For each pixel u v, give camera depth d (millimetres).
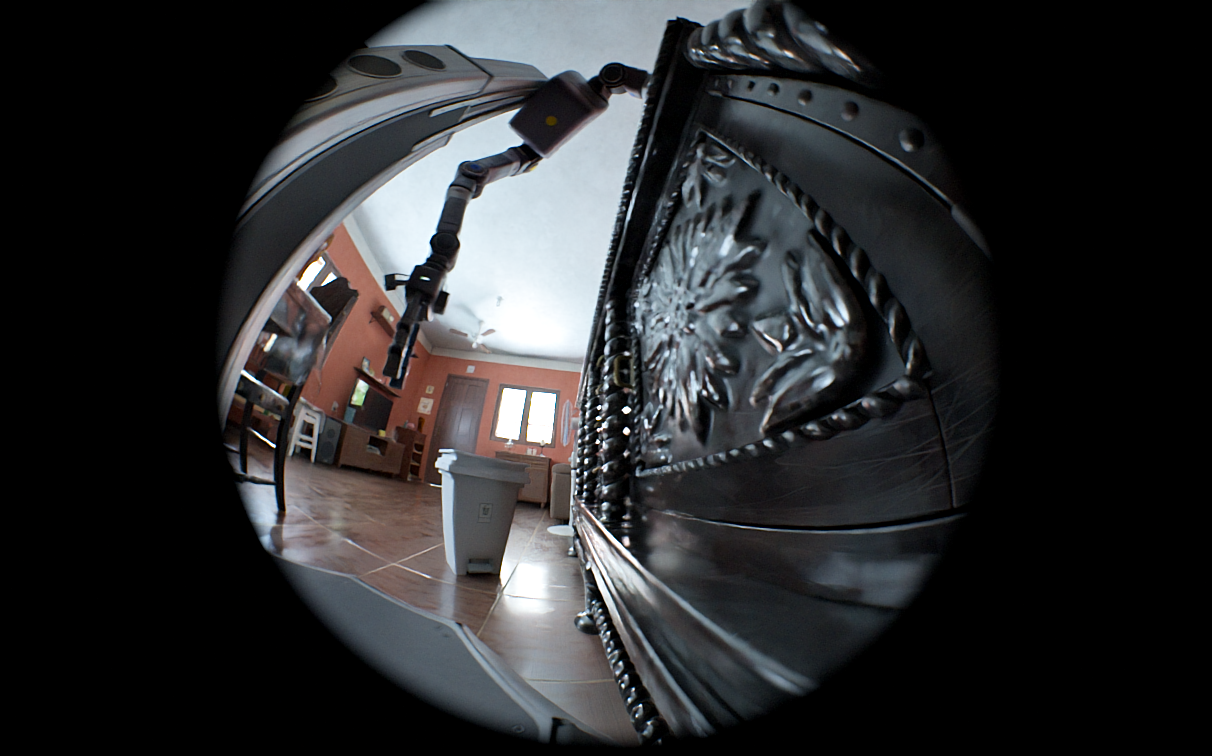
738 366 185
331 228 132
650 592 126
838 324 88
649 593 127
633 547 224
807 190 101
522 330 3970
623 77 442
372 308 2483
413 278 315
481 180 506
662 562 168
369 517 747
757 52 78
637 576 156
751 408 165
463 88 168
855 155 60
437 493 2421
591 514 502
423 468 3269
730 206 199
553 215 2197
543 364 4756
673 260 329
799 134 93
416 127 158
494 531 737
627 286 624
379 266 2460
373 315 2494
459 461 723
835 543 63
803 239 119
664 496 269
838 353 86
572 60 944
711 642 55
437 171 1597
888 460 53
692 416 233
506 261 2696
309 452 1206
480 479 763
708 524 171
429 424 3679
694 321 257
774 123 112
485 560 692
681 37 151
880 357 69
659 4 518
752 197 159
